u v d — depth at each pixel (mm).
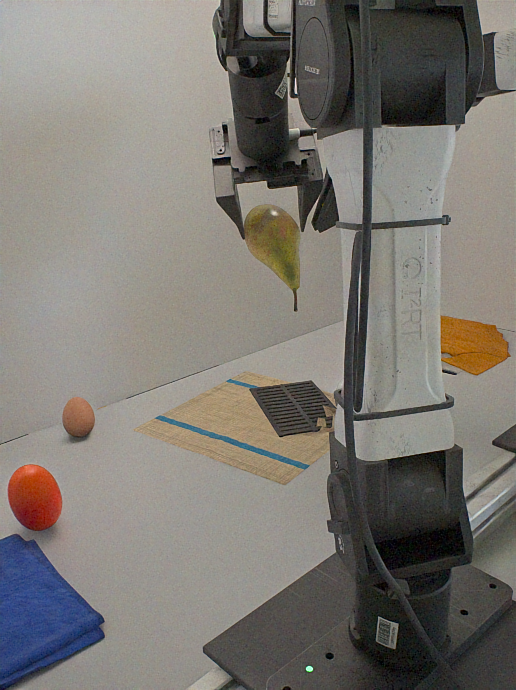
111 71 845
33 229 822
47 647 515
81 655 519
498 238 1191
